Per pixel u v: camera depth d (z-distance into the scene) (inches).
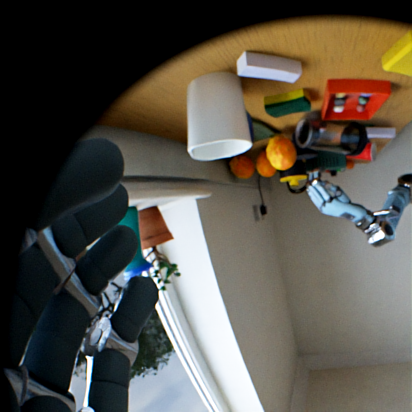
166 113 8.74
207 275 25.57
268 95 10.76
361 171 45.76
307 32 4.74
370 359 75.35
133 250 2.35
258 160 24.13
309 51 6.33
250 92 9.78
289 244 56.14
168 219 21.10
